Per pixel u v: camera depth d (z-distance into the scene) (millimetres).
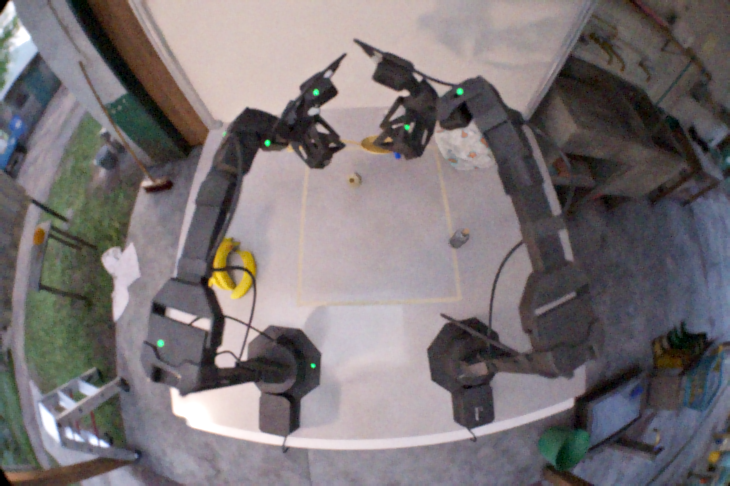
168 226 1636
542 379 586
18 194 730
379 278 689
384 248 716
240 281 685
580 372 581
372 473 1135
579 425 1118
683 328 1237
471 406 528
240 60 628
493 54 635
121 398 1178
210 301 249
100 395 926
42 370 1054
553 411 551
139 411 1166
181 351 220
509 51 612
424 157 813
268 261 704
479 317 652
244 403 574
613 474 901
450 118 312
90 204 1738
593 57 956
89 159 1964
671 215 1688
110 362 1267
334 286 682
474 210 753
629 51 782
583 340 218
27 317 1235
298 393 582
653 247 1566
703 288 1375
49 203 1771
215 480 1050
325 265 701
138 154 1644
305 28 561
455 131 804
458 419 556
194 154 1843
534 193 260
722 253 1506
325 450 1187
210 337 231
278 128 351
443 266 699
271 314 657
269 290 678
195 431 1172
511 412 560
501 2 451
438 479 1108
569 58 991
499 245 717
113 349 1299
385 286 682
